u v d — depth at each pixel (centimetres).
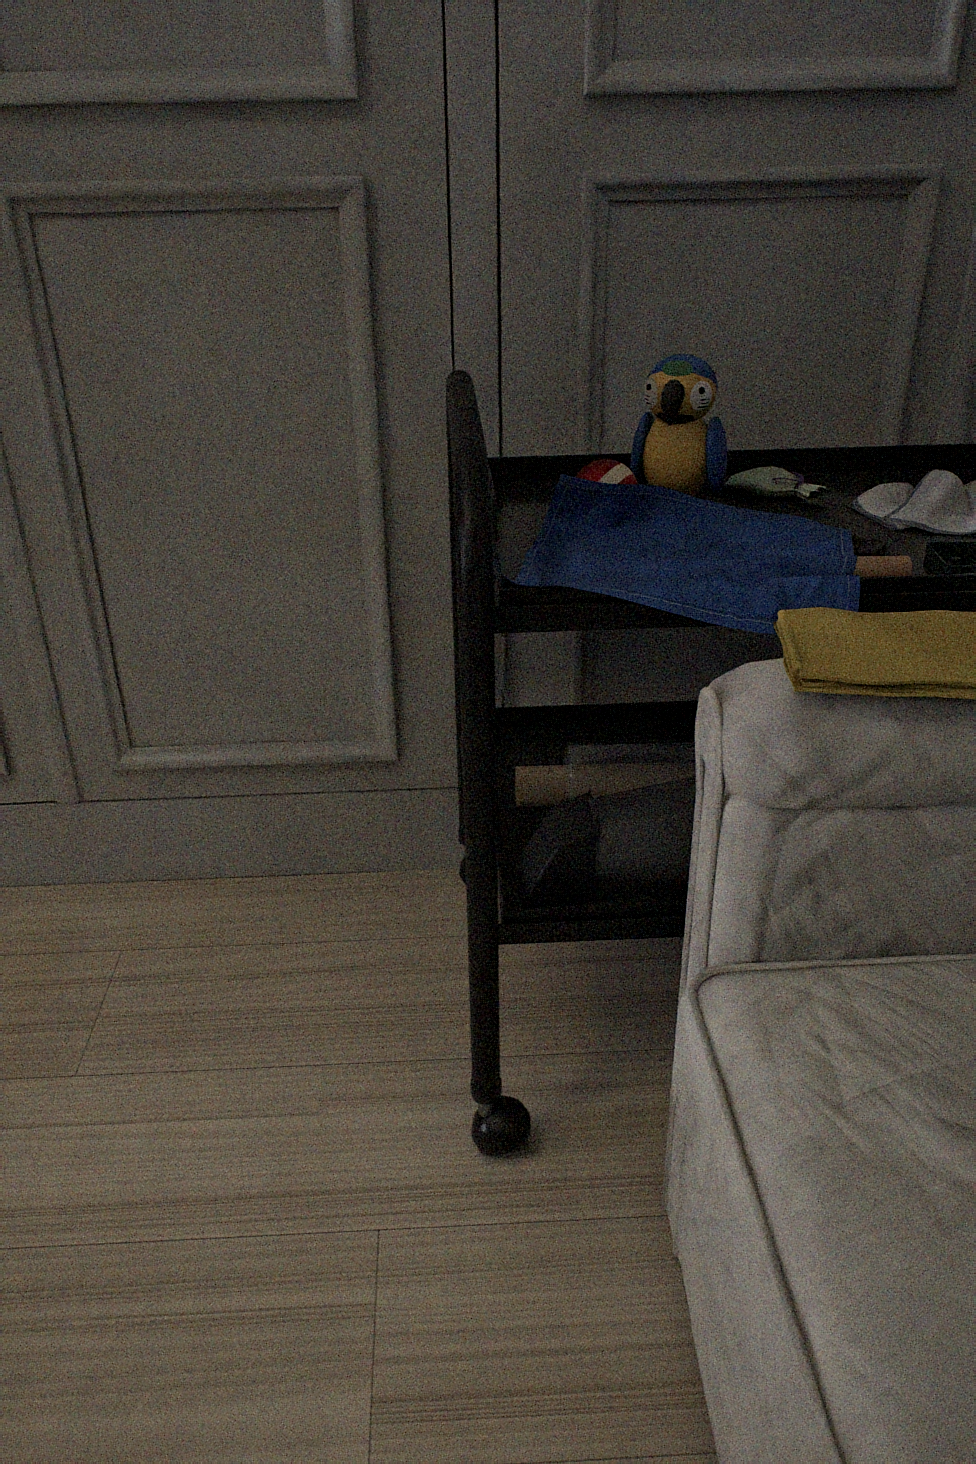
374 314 108.0
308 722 128.5
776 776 63.5
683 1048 65.6
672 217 105.1
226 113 99.5
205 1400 80.9
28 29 95.8
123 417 111.5
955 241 107.2
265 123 100.0
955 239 107.1
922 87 99.8
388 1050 111.7
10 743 128.1
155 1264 90.8
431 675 126.4
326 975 121.9
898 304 109.1
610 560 83.7
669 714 123.5
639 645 125.8
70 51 96.7
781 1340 47.8
